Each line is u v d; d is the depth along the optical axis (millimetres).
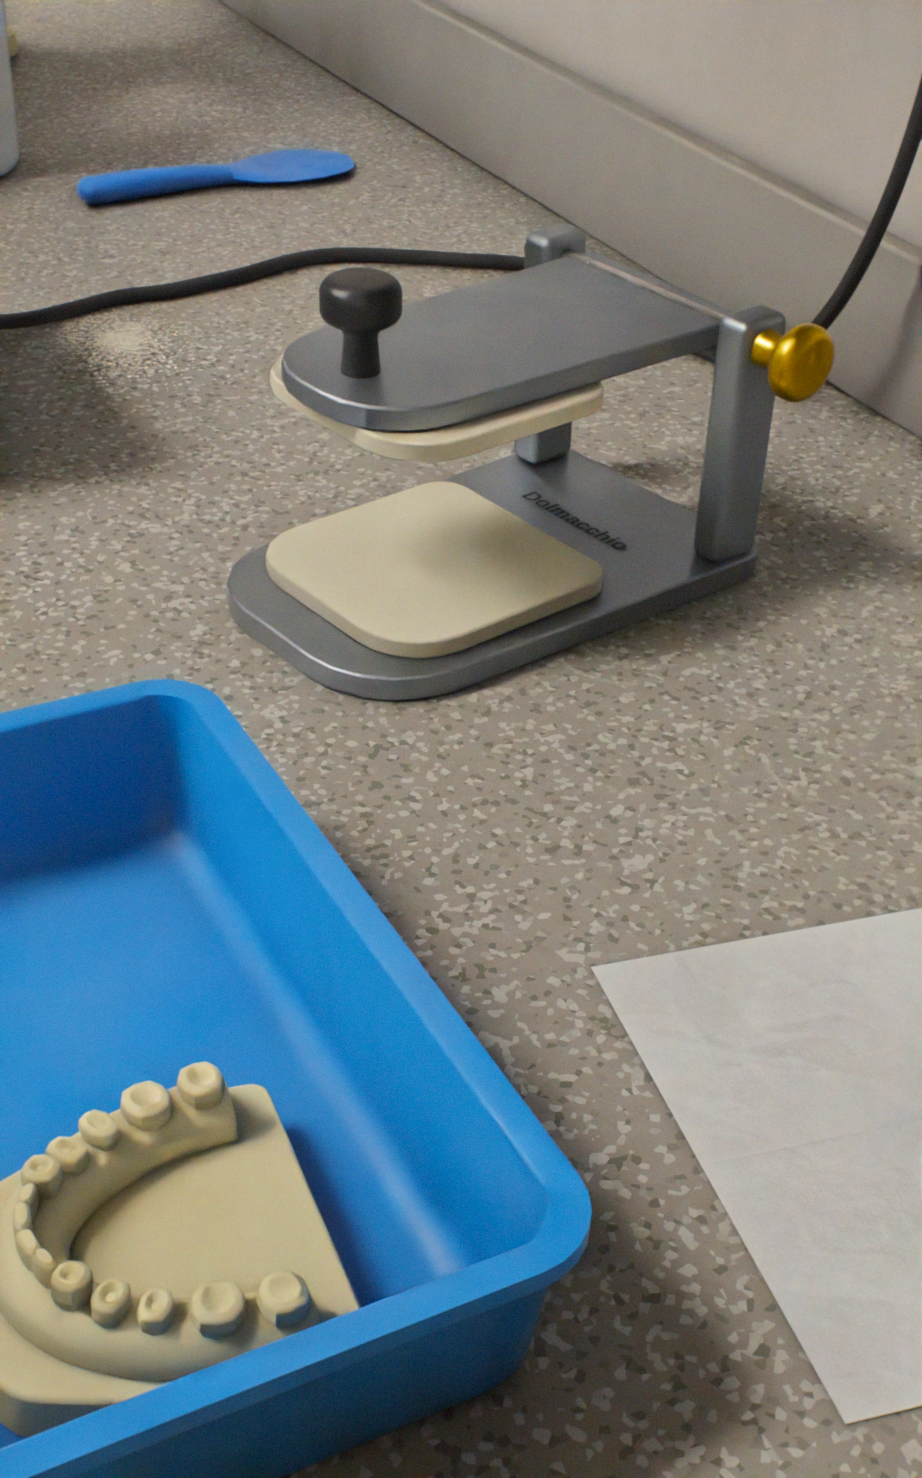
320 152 916
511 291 569
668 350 544
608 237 829
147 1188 360
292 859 408
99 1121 357
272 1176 363
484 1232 352
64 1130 387
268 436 668
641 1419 340
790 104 715
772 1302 362
